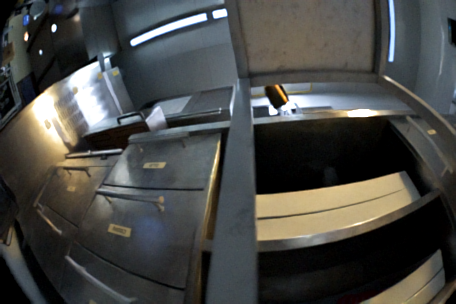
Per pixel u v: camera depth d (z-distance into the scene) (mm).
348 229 245
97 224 306
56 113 722
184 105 1585
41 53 1573
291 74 403
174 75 2295
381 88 2122
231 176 161
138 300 164
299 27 343
